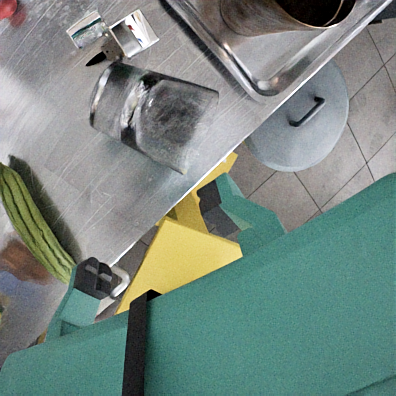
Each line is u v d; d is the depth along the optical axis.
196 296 0.066
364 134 1.269
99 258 0.335
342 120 0.633
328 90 0.585
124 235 0.327
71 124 0.261
